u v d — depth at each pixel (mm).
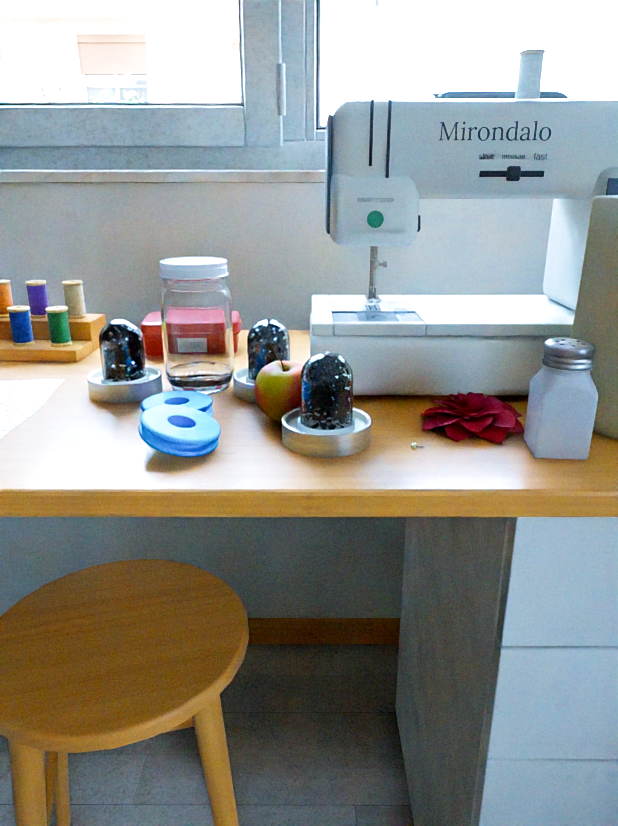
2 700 663
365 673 1316
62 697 667
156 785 1072
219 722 717
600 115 610
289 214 1102
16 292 1148
